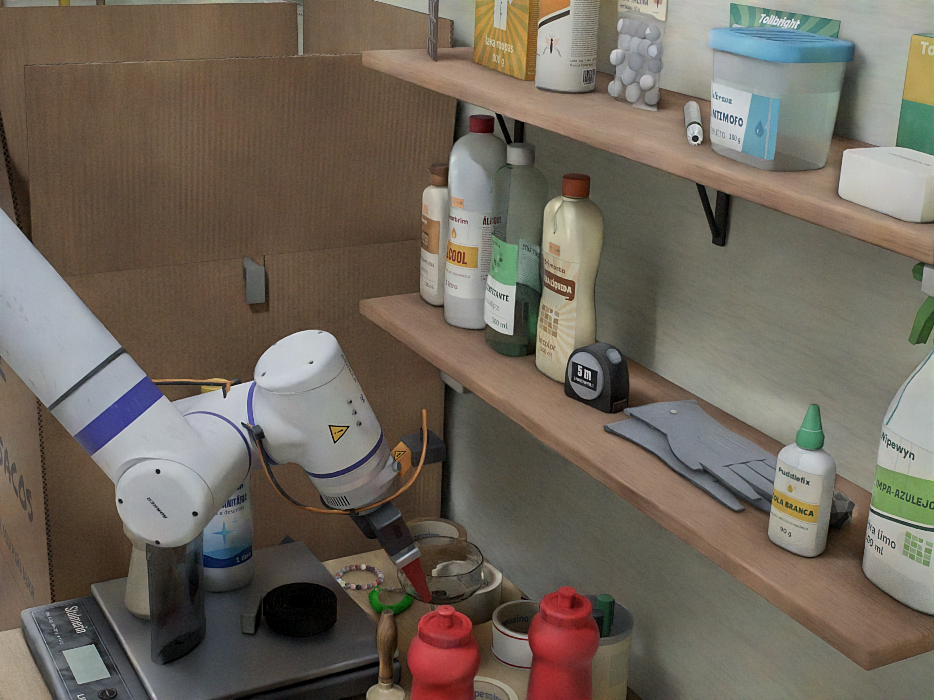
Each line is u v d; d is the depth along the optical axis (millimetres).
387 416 2054
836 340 1365
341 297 1953
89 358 1389
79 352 1386
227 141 1779
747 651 1558
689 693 1669
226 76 1740
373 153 1888
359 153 1878
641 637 1747
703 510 1290
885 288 1298
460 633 1456
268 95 1778
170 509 1396
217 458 1443
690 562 1632
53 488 1835
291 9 2370
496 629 1756
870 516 1164
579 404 1529
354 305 1967
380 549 2034
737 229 1476
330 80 1811
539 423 1476
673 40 1531
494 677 1729
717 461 1356
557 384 1584
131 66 1677
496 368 1626
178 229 1799
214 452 1445
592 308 1564
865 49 1281
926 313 1106
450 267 1741
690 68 1511
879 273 1302
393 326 1769
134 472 1392
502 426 1998
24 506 1972
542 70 1493
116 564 1916
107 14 2225
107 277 1779
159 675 1603
